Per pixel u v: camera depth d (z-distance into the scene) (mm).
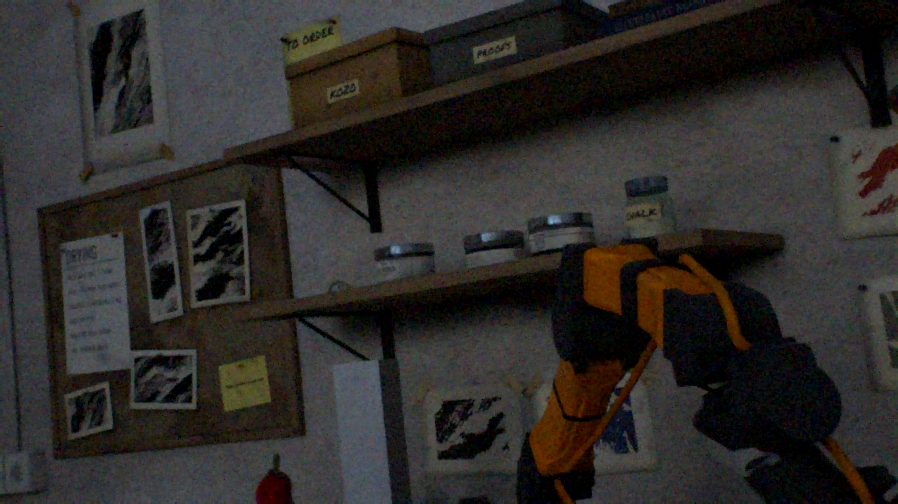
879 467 871
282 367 2175
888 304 1537
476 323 1929
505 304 1895
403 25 2033
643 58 1544
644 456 1738
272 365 2191
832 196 1583
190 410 2321
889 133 1540
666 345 929
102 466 2497
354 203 2095
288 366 2158
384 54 1744
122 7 2481
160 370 2369
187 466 2343
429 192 1993
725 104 1675
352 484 1548
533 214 1866
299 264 2174
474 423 1924
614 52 1495
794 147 1615
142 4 2444
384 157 2029
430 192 1992
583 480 1314
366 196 2078
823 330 1587
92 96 2537
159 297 2377
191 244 2326
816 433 794
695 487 1694
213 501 2296
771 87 1636
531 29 1594
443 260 1973
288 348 2159
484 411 1913
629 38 1476
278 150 1873
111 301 2470
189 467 2340
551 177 1847
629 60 1545
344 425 1556
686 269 1013
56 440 2558
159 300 2377
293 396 2149
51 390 2573
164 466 2383
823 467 850
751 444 836
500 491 1896
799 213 1609
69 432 2532
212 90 2321
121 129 2480
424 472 1982
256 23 2249
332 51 1808
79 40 2565
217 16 2314
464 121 1806
